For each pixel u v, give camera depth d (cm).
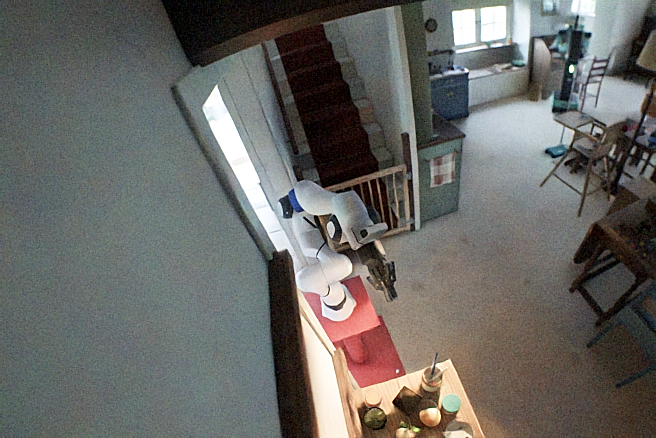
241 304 41.4
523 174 284.3
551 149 292.9
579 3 490.2
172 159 33.2
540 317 174.7
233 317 37.1
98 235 18.0
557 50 309.8
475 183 294.6
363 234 77.1
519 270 207.2
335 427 70.7
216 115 691.7
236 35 46.1
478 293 205.2
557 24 345.1
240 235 51.2
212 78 56.0
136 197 24.0
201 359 26.0
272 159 154.9
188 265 30.2
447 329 192.6
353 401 89.6
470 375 164.1
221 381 27.9
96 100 20.5
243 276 46.1
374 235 77.6
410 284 229.3
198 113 42.7
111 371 15.0
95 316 15.5
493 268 216.4
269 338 47.9
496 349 170.5
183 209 32.8
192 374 23.6
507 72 395.1
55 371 11.2
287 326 50.2
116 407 14.1
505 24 382.9
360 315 141.0
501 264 216.6
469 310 197.7
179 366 22.3
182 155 36.3
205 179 42.4
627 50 372.9
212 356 28.3
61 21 16.5
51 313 12.3
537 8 329.8
